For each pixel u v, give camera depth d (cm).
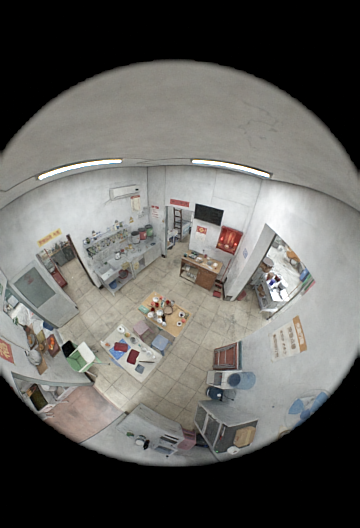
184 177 246.8
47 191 107.6
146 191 325.6
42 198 105.1
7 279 70.4
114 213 271.8
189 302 321.3
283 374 50.8
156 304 232.6
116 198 242.9
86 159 77.0
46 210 123.4
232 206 228.7
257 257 211.9
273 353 83.1
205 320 280.1
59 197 135.9
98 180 189.4
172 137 56.2
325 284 45.4
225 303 319.6
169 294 339.1
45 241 144.1
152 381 162.3
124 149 78.4
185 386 156.5
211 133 41.8
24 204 75.5
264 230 172.4
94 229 242.0
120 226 298.1
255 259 216.1
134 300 315.0
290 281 388.1
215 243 308.1
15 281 86.9
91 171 163.6
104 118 18.7
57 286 195.0
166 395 139.3
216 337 243.9
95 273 292.8
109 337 170.6
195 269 368.1
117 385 141.8
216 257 330.7
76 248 217.6
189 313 223.3
